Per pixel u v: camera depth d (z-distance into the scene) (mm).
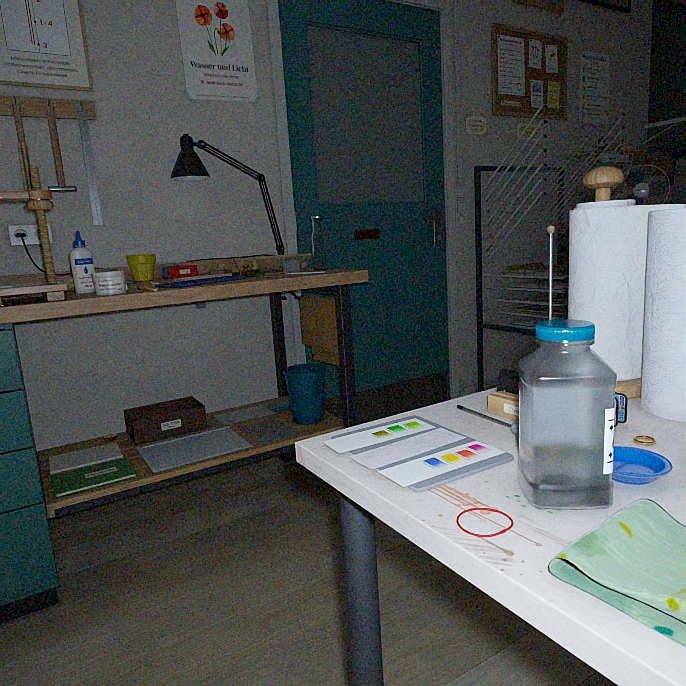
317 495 2108
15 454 1386
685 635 304
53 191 1903
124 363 2154
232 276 1777
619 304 718
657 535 387
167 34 2080
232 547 1784
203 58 2157
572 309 762
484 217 3058
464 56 2837
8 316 1313
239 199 2310
